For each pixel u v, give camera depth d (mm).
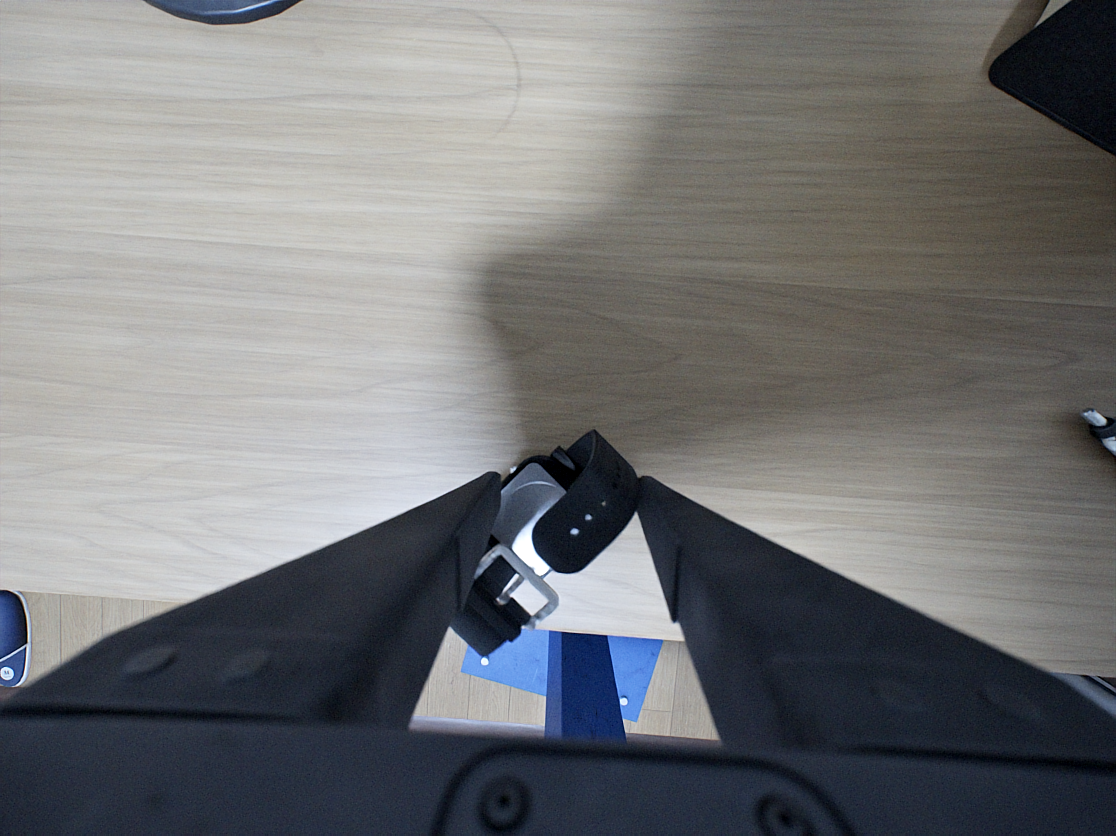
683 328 181
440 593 85
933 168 175
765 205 177
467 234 179
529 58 174
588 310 181
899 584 189
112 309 183
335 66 175
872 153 175
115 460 188
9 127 178
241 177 179
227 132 177
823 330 181
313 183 178
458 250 180
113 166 179
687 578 88
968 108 173
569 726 607
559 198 178
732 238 178
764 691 54
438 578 83
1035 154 174
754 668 57
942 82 173
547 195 178
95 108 177
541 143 176
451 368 184
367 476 188
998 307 179
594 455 131
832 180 176
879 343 181
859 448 184
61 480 189
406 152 177
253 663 52
